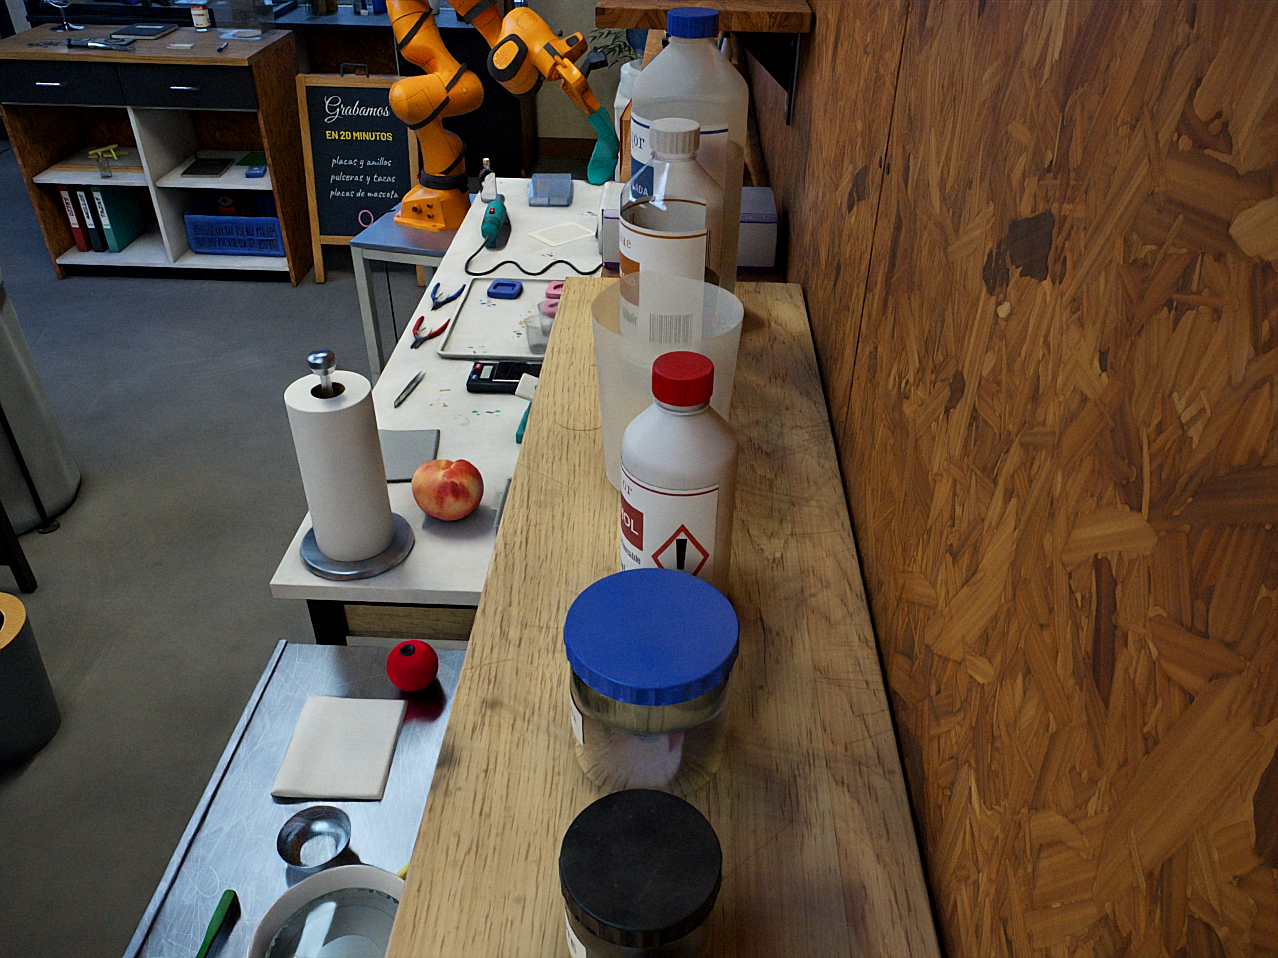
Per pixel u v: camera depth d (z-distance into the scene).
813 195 0.886
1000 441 0.356
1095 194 0.282
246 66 3.644
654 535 0.508
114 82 3.695
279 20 4.916
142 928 0.935
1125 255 0.262
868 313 0.611
